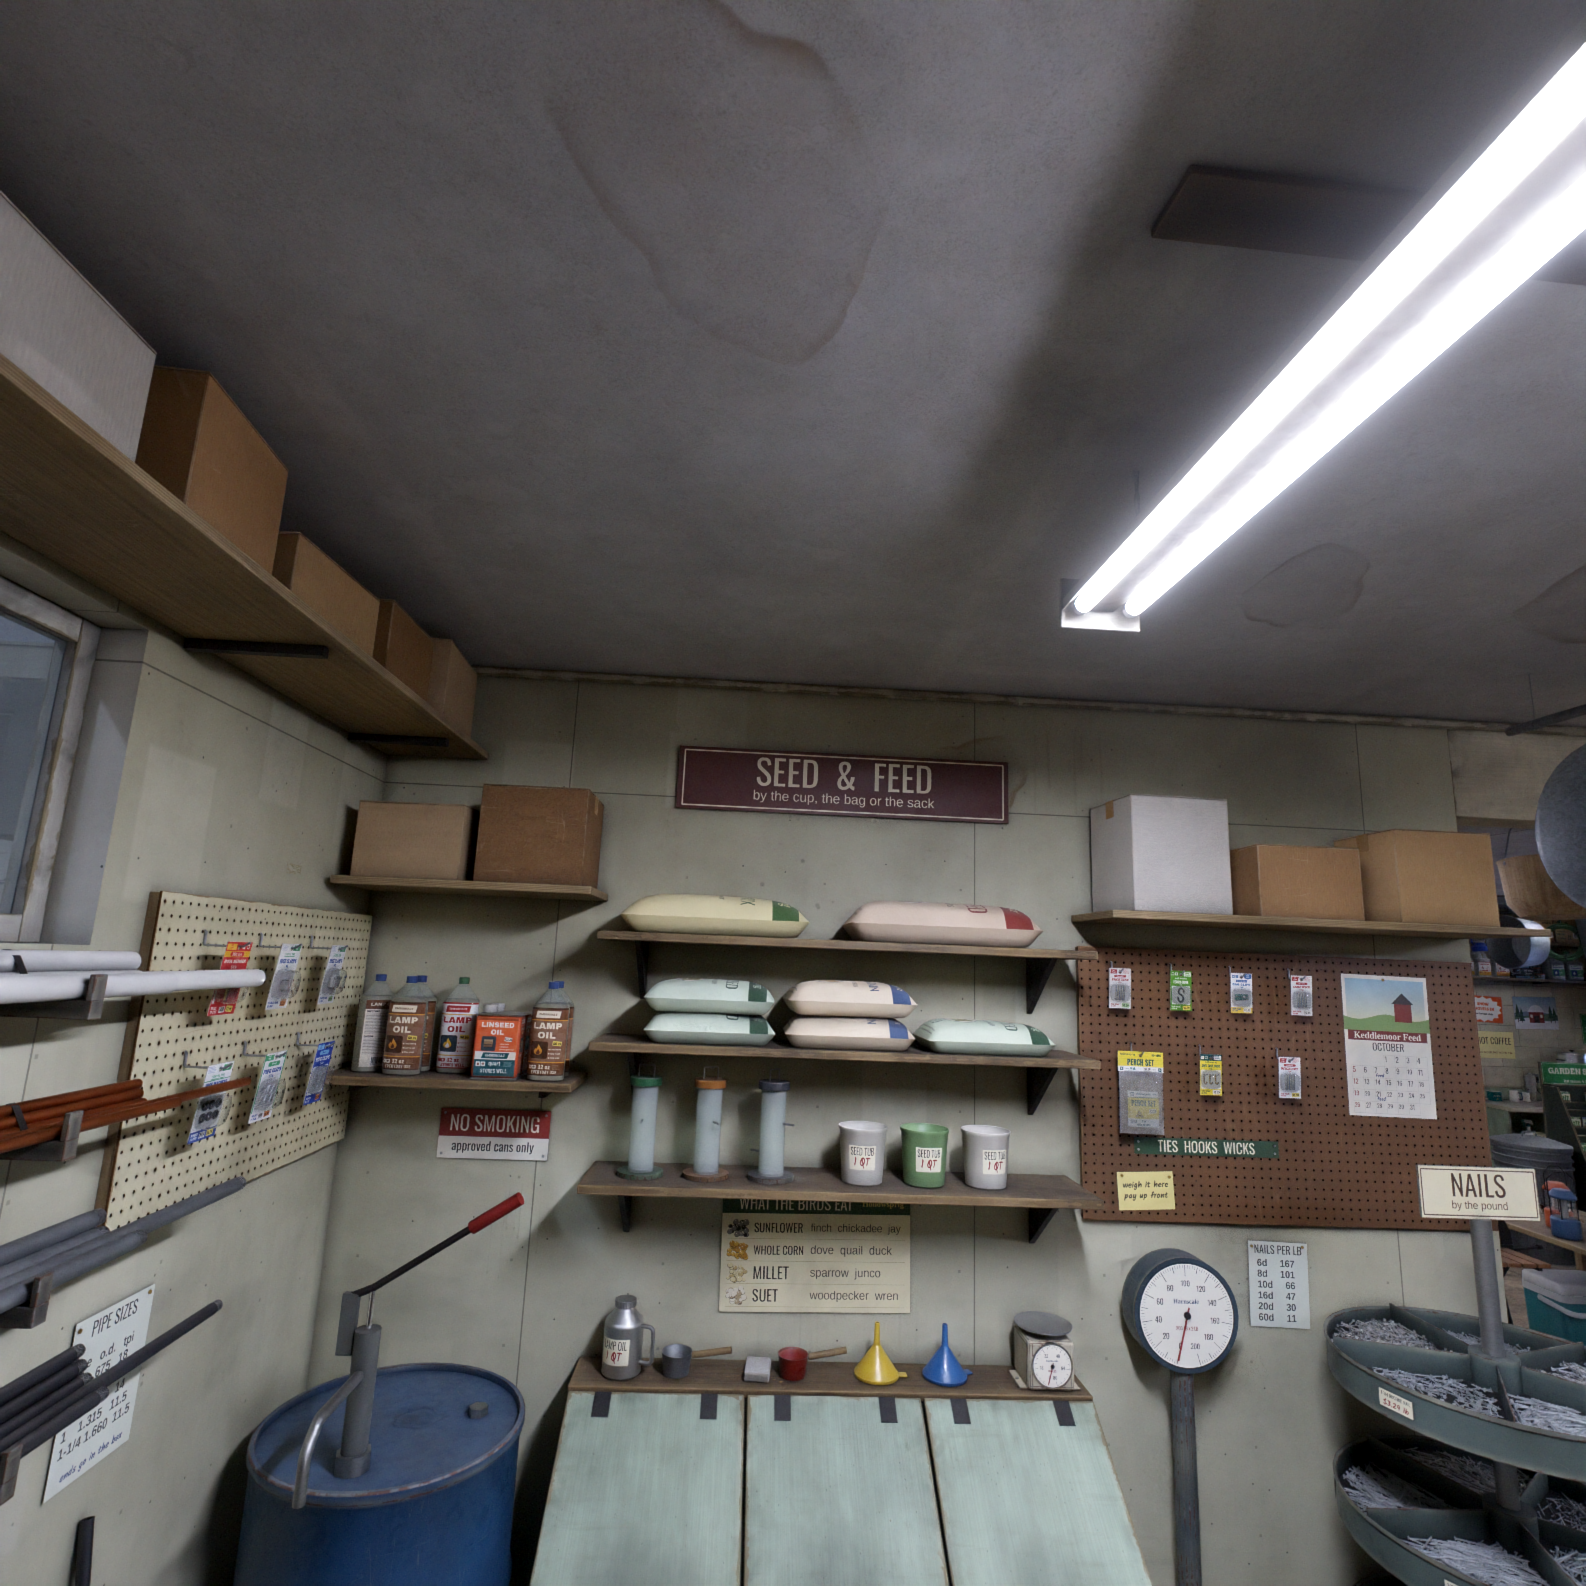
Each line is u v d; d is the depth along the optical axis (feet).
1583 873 7.168
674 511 5.503
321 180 3.216
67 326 3.270
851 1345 7.742
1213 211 3.143
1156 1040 8.295
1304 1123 8.224
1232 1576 7.562
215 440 4.153
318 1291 7.600
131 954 4.645
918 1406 7.088
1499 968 29.047
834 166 3.074
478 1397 6.927
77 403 3.336
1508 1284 19.600
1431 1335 7.447
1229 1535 7.620
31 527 3.982
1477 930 7.722
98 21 2.687
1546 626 6.688
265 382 4.396
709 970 8.276
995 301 3.664
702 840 8.500
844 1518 6.347
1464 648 7.187
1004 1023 7.741
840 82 2.780
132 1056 5.005
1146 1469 7.682
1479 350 3.830
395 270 3.631
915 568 6.153
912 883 8.529
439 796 8.446
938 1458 6.748
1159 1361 7.454
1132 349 3.912
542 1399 7.537
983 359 4.015
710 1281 7.778
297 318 3.935
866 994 7.540
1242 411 3.368
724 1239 7.833
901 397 4.308
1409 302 2.775
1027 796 8.751
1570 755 7.082
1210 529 4.223
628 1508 6.319
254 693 6.171
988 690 8.779
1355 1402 7.871
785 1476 6.569
